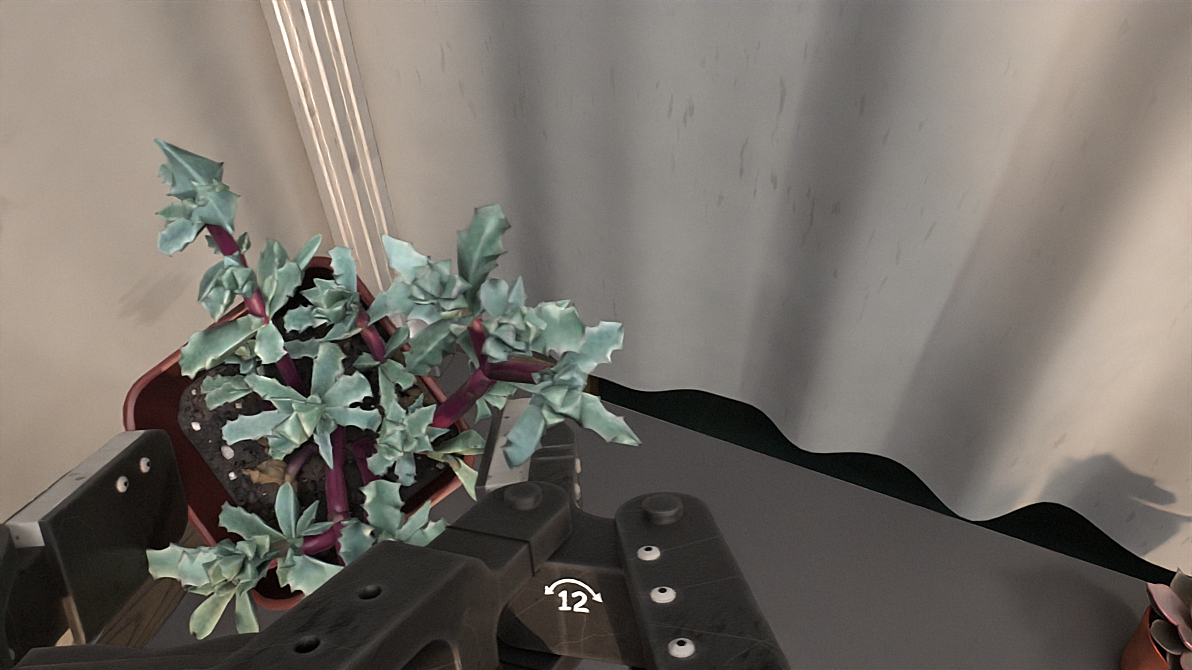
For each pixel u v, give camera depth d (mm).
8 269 388
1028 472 514
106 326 443
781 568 531
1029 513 893
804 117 439
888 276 465
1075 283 408
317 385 164
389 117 532
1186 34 323
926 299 474
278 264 155
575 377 111
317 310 146
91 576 136
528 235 572
